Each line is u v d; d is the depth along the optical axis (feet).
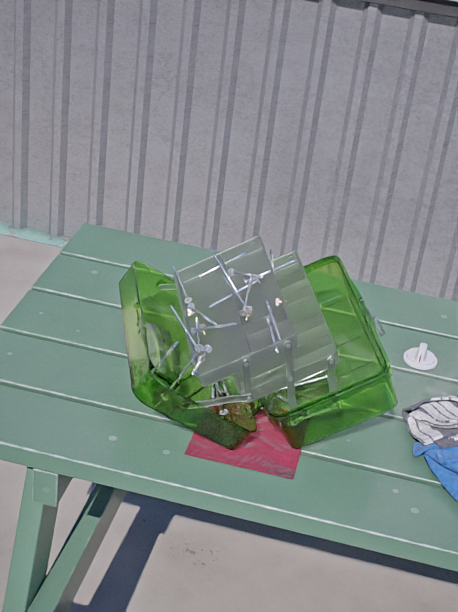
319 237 11.520
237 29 10.591
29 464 5.413
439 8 10.000
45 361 6.011
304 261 11.694
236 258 6.085
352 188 11.174
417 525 5.216
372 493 5.377
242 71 10.842
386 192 11.033
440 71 10.409
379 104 10.693
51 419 5.584
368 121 10.800
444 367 6.417
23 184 11.956
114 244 7.229
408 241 11.313
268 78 10.740
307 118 10.846
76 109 11.439
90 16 10.922
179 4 10.662
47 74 11.323
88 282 6.778
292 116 10.949
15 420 5.544
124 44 10.982
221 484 5.306
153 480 5.287
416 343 6.608
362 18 10.329
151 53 10.935
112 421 5.627
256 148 11.134
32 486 5.759
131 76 11.128
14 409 5.620
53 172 11.771
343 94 10.726
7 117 11.663
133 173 11.563
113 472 5.317
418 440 5.786
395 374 6.295
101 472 5.334
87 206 11.957
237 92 10.958
